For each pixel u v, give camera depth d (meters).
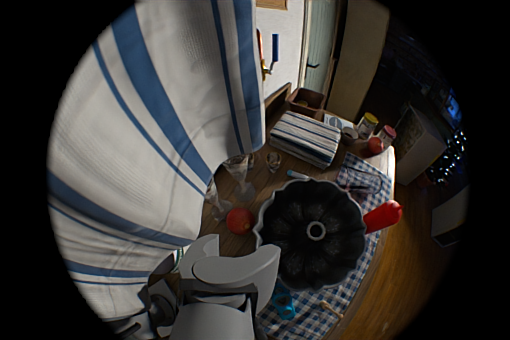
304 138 0.454
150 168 0.056
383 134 0.493
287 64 0.540
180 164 0.078
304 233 0.287
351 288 0.269
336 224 0.361
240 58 0.062
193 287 0.083
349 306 0.243
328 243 0.340
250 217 0.337
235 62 0.062
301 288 0.221
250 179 0.463
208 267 0.112
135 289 0.068
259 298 0.125
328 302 0.261
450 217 0.631
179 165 0.077
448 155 0.688
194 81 0.061
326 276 0.273
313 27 0.524
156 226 0.061
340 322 0.221
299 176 0.448
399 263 0.881
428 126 0.727
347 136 0.471
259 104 0.096
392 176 0.438
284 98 0.648
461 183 1.116
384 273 0.876
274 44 0.267
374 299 0.759
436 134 0.677
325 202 0.382
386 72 2.901
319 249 0.330
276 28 0.340
